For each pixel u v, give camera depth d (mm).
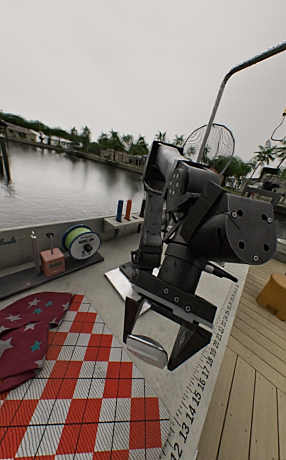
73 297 386
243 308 1647
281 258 3023
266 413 899
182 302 161
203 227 144
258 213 129
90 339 307
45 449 187
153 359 168
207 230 137
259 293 1841
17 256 437
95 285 442
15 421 201
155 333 351
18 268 438
